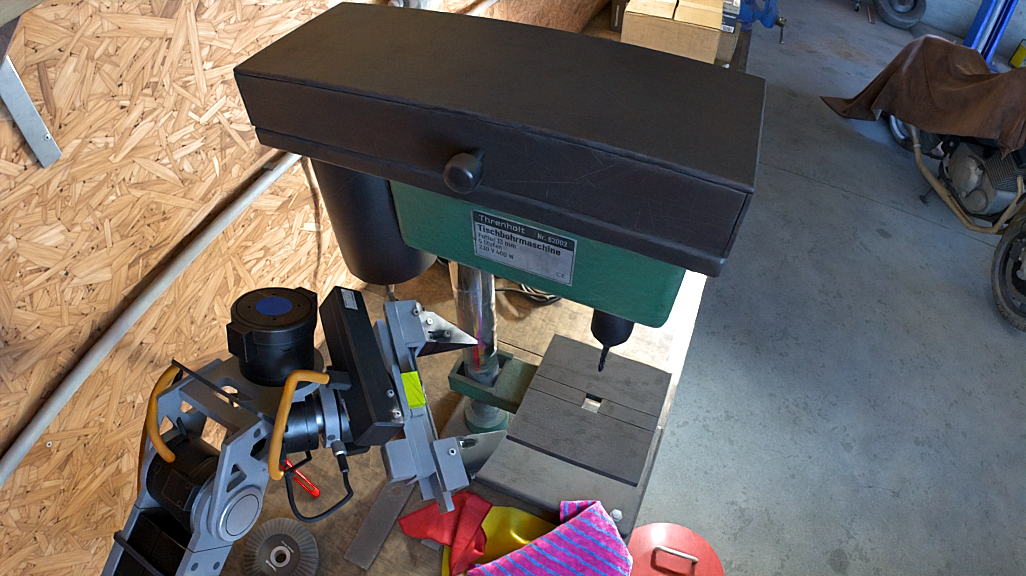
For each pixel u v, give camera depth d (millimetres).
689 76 353
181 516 272
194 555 268
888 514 1517
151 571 260
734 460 1696
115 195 481
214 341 699
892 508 1530
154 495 284
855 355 1973
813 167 2841
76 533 501
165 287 561
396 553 723
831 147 2999
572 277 424
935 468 1612
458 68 353
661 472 1677
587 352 715
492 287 572
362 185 452
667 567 1104
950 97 2195
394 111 337
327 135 382
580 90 333
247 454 293
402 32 399
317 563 696
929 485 1570
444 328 484
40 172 387
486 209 409
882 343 2010
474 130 323
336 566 703
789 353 1988
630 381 685
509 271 453
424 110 327
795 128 3121
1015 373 1868
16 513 413
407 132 347
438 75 346
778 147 2961
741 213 284
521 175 334
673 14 1468
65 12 355
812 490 1604
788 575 1416
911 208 2631
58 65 369
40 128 369
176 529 307
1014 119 1712
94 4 380
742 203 280
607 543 698
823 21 4599
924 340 2014
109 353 523
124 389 555
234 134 624
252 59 378
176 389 306
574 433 635
